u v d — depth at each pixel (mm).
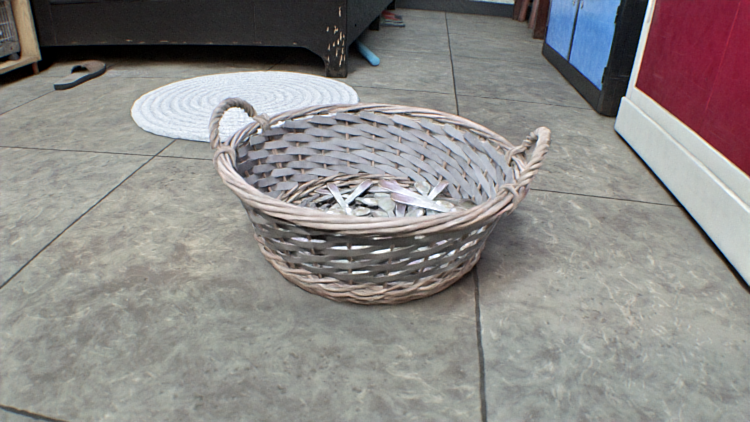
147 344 514
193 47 1938
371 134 812
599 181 928
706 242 743
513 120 1226
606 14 1284
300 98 1265
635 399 467
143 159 938
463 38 2321
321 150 800
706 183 748
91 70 1488
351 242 500
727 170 700
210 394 462
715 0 746
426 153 790
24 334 511
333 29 1437
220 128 1056
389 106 795
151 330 533
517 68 1786
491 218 513
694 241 744
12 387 445
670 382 486
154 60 1727
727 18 711
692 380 487
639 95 1052
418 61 1784
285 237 538
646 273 662
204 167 910
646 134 993
